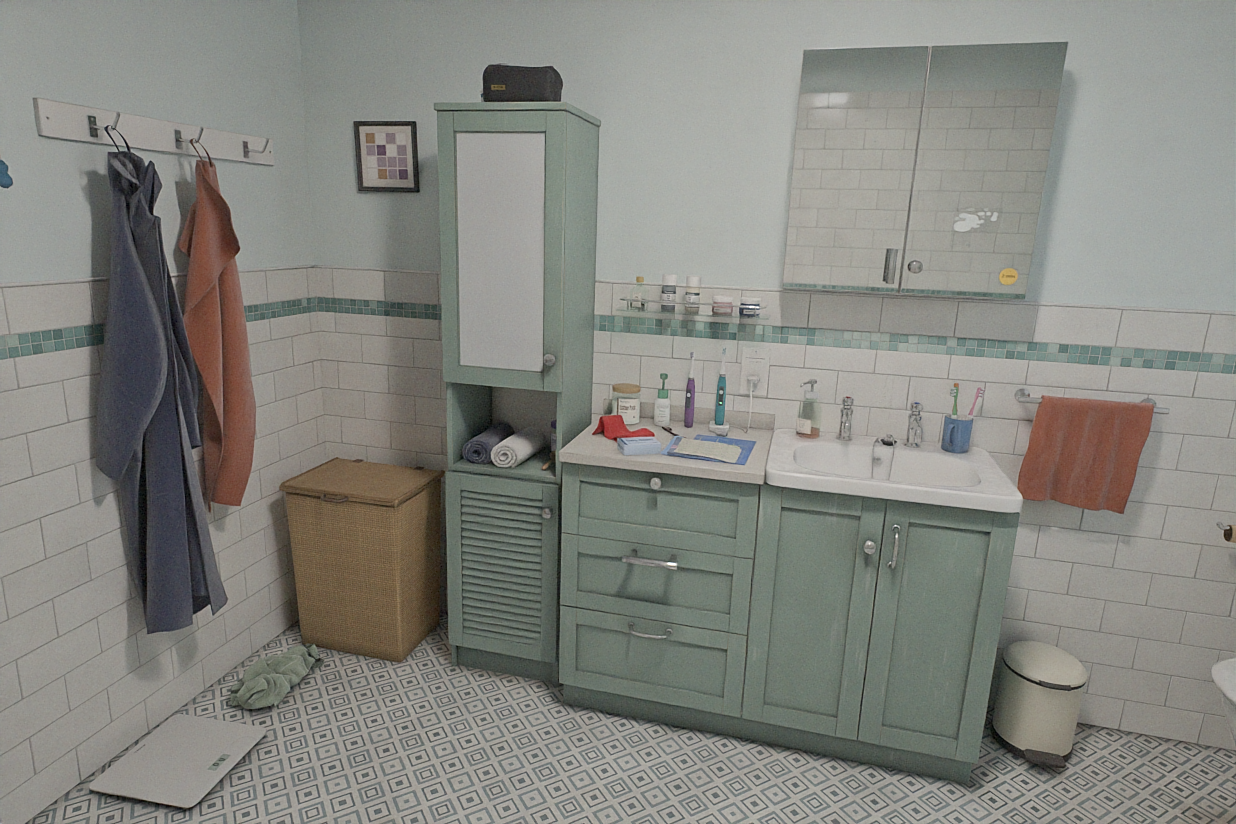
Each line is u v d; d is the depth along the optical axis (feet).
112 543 6.357
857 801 6.349
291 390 8.384
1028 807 6.356
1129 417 6.529
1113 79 6.258
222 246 6.736
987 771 6.764
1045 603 7.317
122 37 6.055
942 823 6.147
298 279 8.328
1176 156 6.265
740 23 6.891
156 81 6.391
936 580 6.128
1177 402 6.641
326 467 8.478
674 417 7.825
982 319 6.895
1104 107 6.317
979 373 7.005
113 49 5.989
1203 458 6.687
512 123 6.523
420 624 8.418
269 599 8.355
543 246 6.725
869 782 6.573
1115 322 6.626
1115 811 6.351
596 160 7.402
